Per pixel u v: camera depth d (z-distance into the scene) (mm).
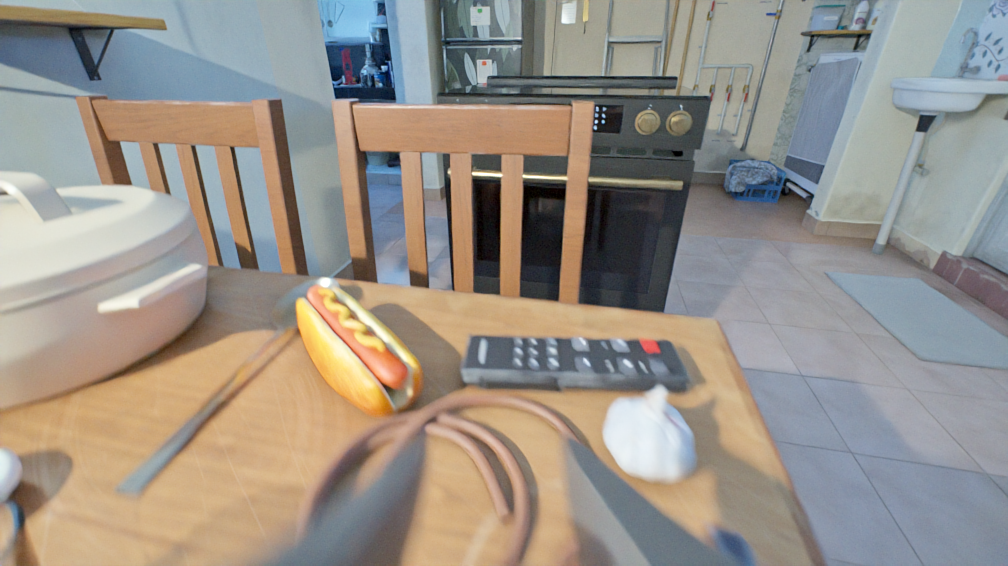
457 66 2729
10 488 227
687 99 1073
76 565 205
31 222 305
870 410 1245
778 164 3317
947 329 1603
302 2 1497
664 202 1204
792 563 204
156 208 354
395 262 2162
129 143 978
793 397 1294
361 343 289
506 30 2573
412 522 96
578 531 96
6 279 259
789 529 219
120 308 295
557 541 214
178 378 325
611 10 3027
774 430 1180
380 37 3535
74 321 287
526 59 2804
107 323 303
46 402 302
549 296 1434
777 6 2875
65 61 847
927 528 933
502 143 639
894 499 995
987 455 1103
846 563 870
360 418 288
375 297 434
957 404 1265
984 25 1893
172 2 1046
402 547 90
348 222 711
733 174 3017
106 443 270
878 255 2214
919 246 2138
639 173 1181
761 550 210
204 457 260
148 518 226
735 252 2255
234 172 732
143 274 319
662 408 237
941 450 1118
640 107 1104
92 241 296
